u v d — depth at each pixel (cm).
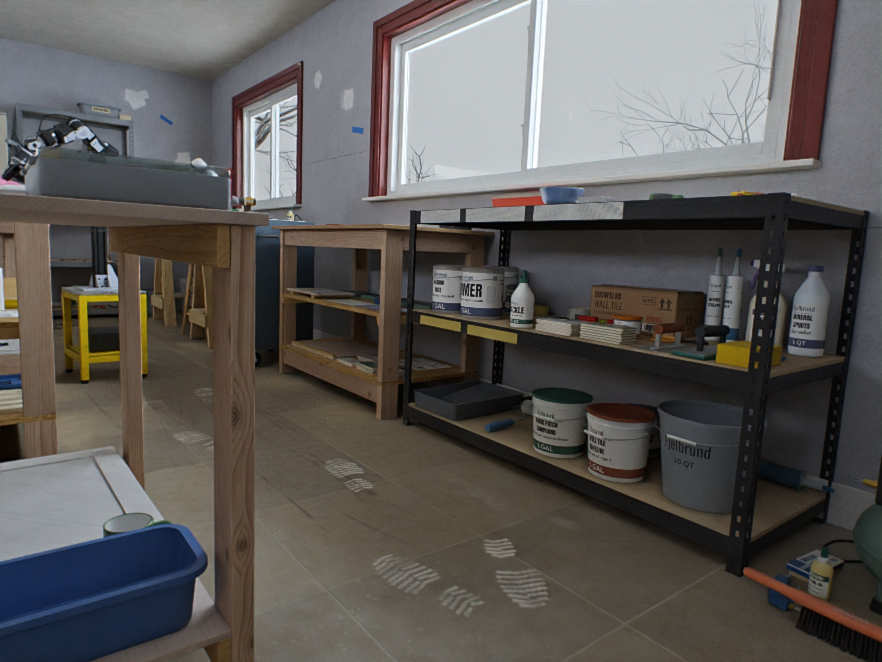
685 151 213.9
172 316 518.3
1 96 510.0
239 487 91.6
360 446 225.1
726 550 145.2
